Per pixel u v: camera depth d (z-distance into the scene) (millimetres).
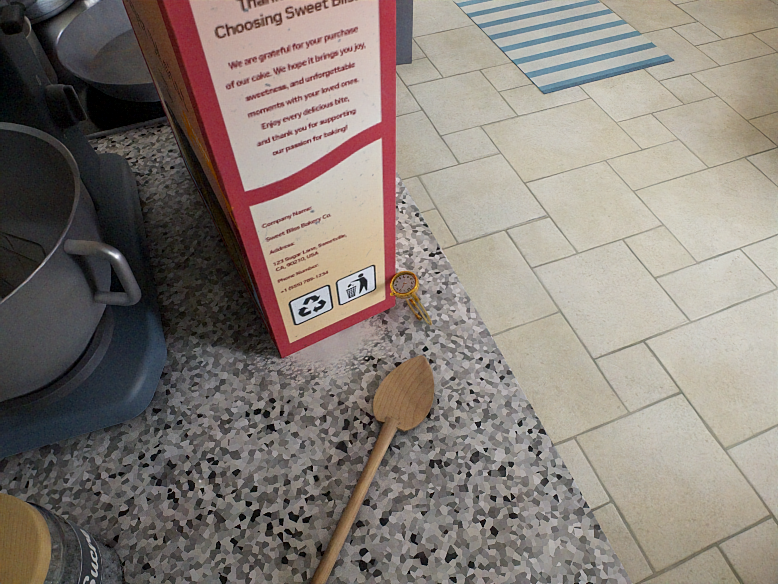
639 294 1673
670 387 1489
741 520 1282
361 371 521
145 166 693
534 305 1651
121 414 470
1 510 327
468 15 2651
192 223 635
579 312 1635
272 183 366
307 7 291
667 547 1250
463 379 515
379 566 421
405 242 615
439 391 508
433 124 2164
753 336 1581
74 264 378
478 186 1954
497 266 1740
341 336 543
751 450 1382
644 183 1960
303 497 452
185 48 274
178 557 425
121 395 462
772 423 1424
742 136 2115
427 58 2441
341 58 324
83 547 363
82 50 810
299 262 439
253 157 343
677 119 2177
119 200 599
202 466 468
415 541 432
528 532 435
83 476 463
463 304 565
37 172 463
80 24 818
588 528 436
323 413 496
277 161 355
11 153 452
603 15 2651
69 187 457
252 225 385
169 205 652
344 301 511
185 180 677
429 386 502
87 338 429
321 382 514
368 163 398
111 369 476
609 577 415
